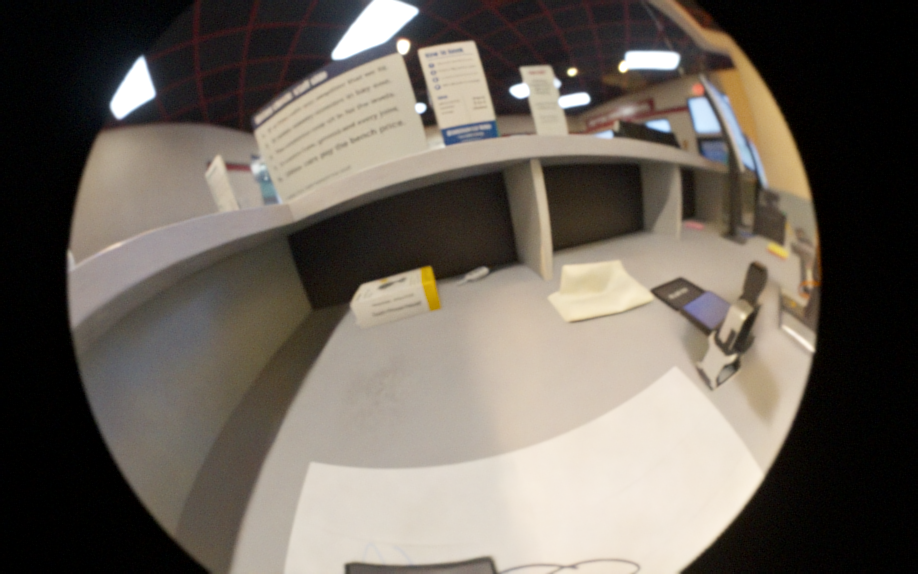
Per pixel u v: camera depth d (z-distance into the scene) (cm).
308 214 30.7
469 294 43.5
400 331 36.6
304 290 55.2
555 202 50.9
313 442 17.0
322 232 50.9
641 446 8.7
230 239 16.7
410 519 9.3
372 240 52.2
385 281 45.3
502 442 15.0
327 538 6.5
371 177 29.6
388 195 48.5
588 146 28.6
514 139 28.4
